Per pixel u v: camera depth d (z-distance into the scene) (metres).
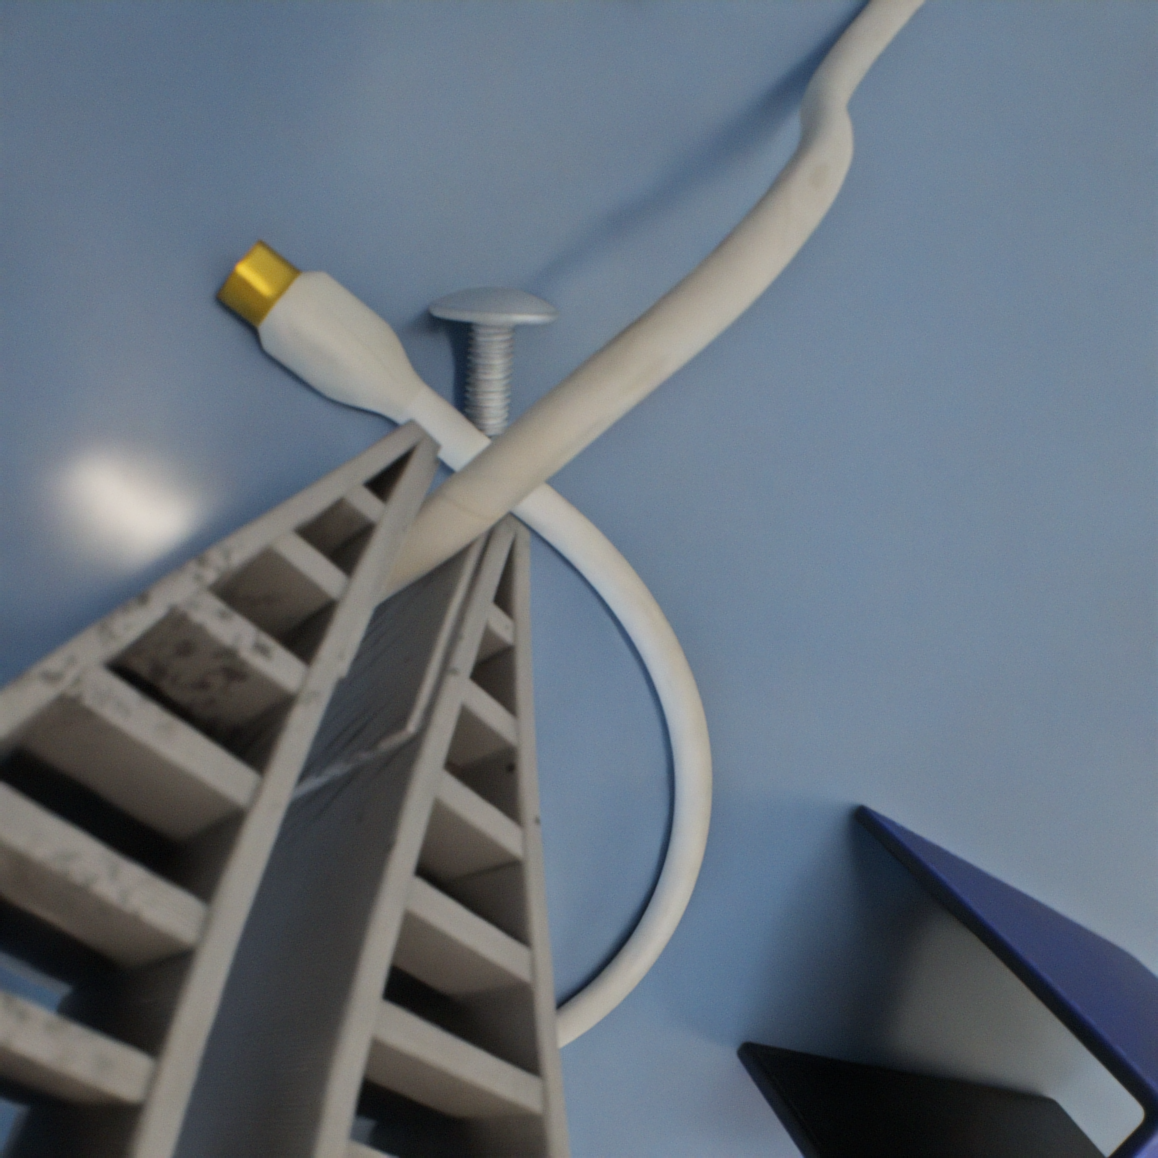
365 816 0.066
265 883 0.073
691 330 0.068
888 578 0.154
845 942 0.184
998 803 0.194
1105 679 0.199
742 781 0.154
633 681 0.136
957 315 0.139
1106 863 0.230
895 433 0.142
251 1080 0.058
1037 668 0.184
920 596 0.159
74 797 0.054
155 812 0.055
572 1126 0.165
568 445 0.071
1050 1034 0.249
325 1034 0.055
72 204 0.076
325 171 0.087
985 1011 0.224
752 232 0.067
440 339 0.102
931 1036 0.214
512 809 0.074
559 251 0.104
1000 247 0.137
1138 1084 0.114
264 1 0.077
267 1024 0.061
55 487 0.087
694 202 0.109
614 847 0.146
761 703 0.150
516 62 0.091
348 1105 0.053
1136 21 0.133
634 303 0.112
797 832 0.165
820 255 0.122
